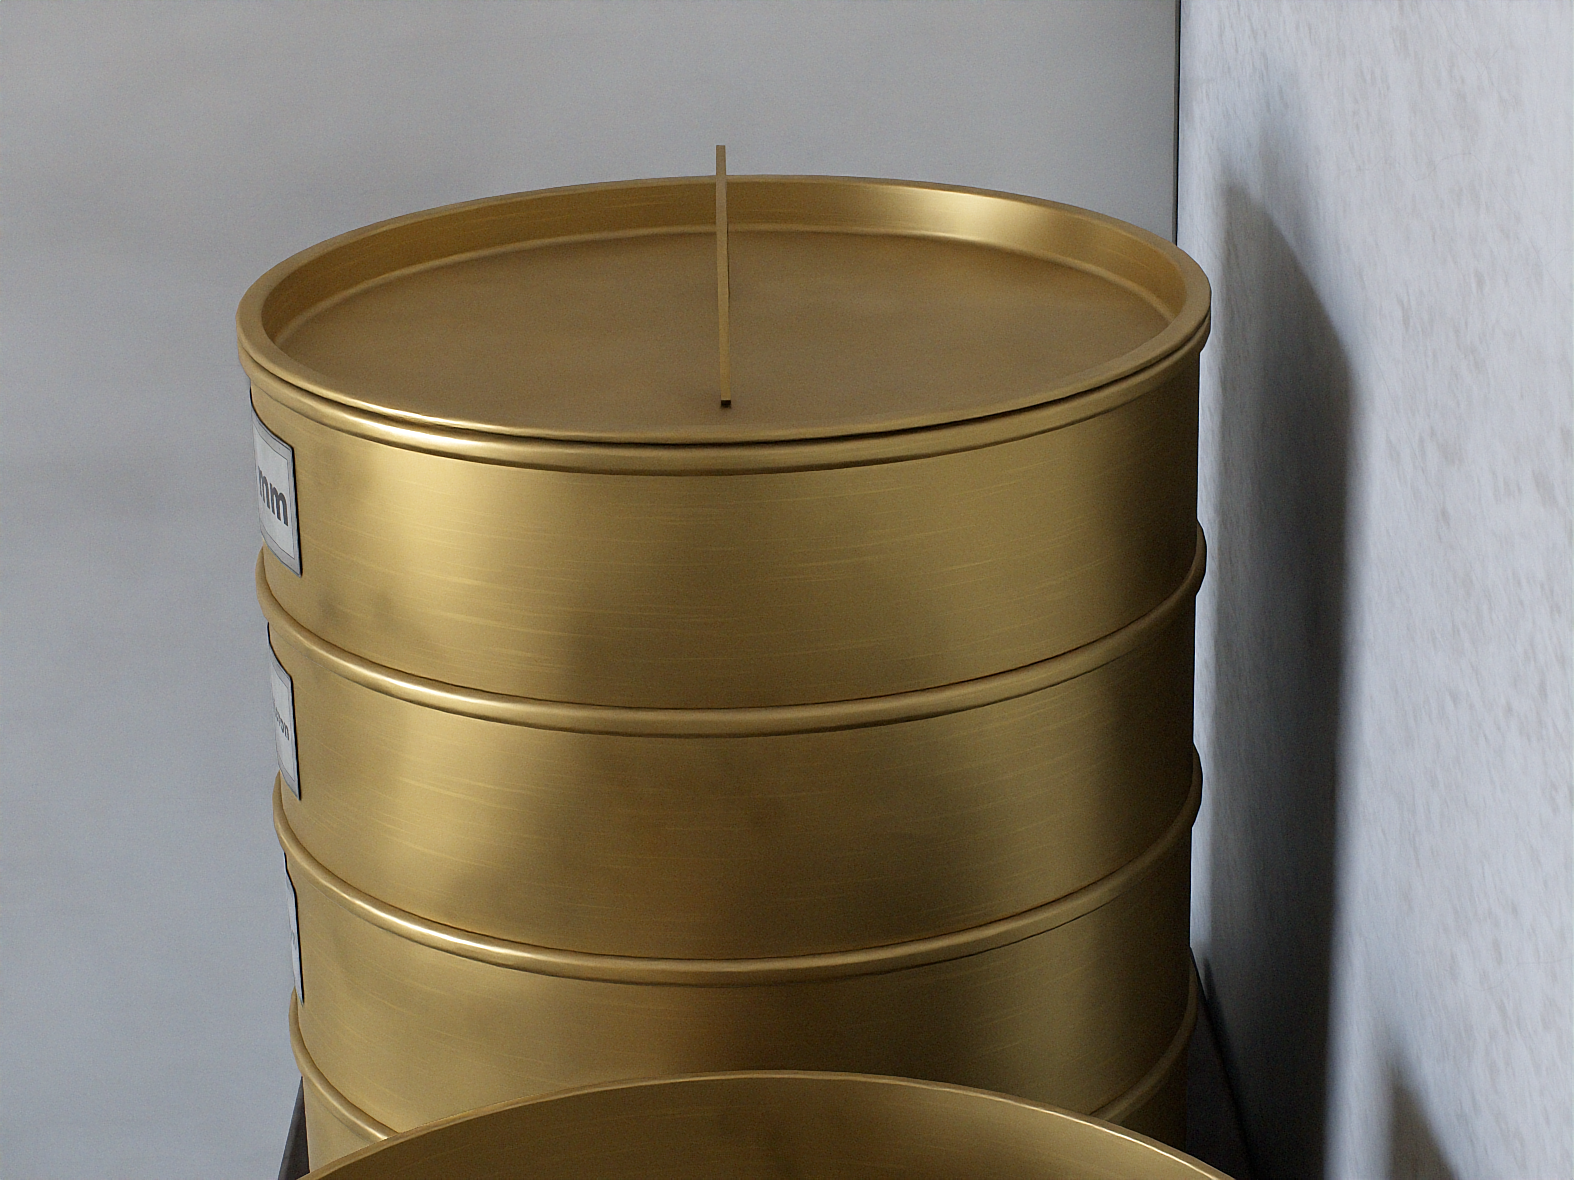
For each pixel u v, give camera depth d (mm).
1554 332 543
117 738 1054
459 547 702
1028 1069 747
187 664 1047
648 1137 673
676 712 698
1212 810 966
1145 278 806
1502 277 579
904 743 708
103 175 998
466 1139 659
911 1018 728
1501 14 574
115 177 998
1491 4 582
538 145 997
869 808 710
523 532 694
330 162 998
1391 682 689
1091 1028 757
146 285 1009
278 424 737
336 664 732
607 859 712
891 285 821
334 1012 774
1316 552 777
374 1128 766
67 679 1048
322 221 1003
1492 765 597
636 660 696
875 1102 669
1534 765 565
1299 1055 821
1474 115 597
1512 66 567
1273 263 828
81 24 984
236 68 989
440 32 986
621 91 993
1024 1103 658
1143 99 996
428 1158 655
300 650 744
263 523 762
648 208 867
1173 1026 794
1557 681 547
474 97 992
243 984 1082
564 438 682
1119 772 745
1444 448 631
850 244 856
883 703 701
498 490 693
